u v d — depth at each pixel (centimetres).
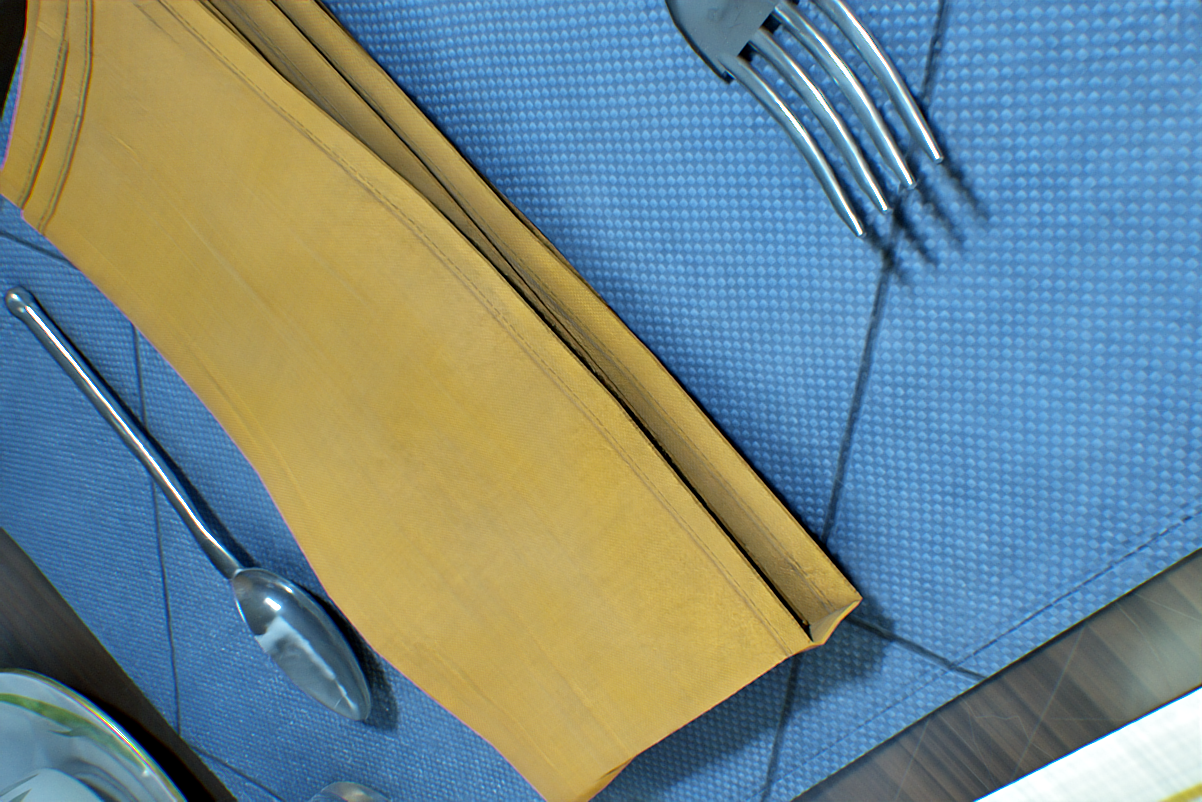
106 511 42.7
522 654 31.5
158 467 38.3
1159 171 20.2
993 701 26.5
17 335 41.1
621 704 30.0
